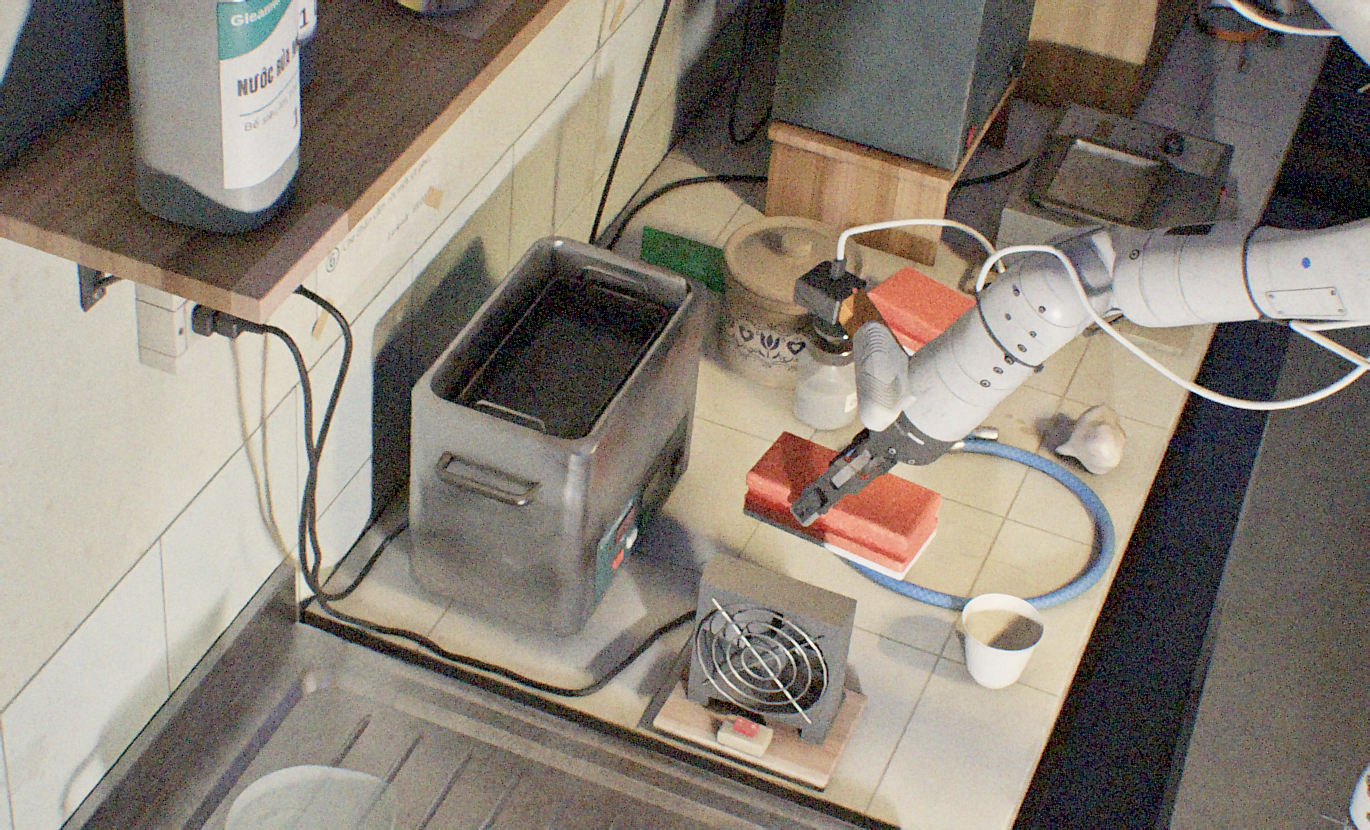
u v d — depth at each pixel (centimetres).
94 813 180.2
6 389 153.7
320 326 196.0
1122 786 311.8
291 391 194.7
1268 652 229.7
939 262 258.1
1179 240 171.8
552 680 205.7
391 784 193.6
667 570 217.5
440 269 216.9
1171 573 344.3
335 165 148.1
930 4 240.8
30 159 146.0
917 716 206.0
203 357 178.4
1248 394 378.2
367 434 212.3
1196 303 170.9
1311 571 239.2
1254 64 296.1
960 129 247.3
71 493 165.7
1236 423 372.3
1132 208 251.7
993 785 200.6
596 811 193.2
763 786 199.7
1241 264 167.2
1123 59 277.2
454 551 206.7
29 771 171.7
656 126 264.1
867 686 208.3
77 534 168.3
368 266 201.6
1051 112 283.6
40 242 141.4
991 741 204.5
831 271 195.4
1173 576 343.9
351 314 201.7
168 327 166.2
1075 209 249.1
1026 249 179.1
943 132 248.2
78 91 151.2
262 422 191.3
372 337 206.9
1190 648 332.7
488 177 221.3
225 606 194.8
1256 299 167.3
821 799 198.0
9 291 150.6
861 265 237.2
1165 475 334.0
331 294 196.2
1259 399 377.4
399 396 216.7
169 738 188.6
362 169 148.1
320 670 201.7
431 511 205.1
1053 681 210.6
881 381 189.5
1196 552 348.3
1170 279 171.5
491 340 210.6
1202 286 169.9
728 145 272.4
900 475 230.4
